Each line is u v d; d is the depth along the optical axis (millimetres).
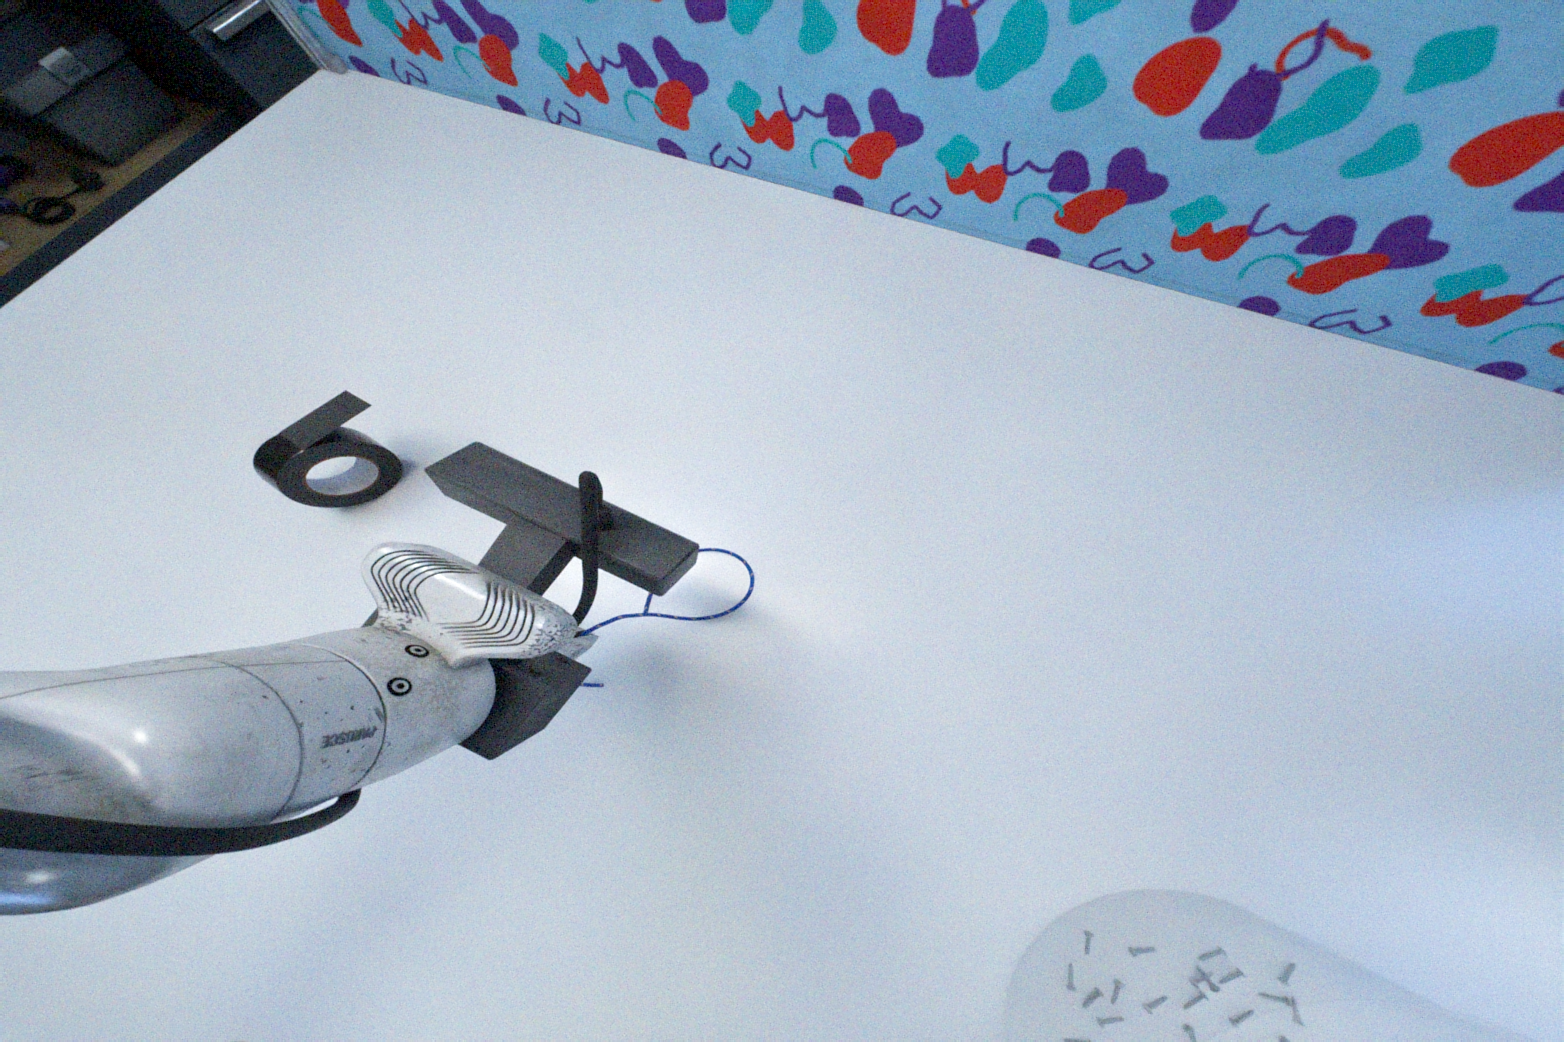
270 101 1460
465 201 616
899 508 484
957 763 416
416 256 592
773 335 547
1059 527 475
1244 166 424
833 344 542
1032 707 428
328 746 135
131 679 113
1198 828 398
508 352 548
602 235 595
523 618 187
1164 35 368
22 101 1262
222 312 573
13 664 458
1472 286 446
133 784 101
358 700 148
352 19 616
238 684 125
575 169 628
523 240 596
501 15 541
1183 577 458
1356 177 404
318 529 491
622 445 511
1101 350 532
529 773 421
